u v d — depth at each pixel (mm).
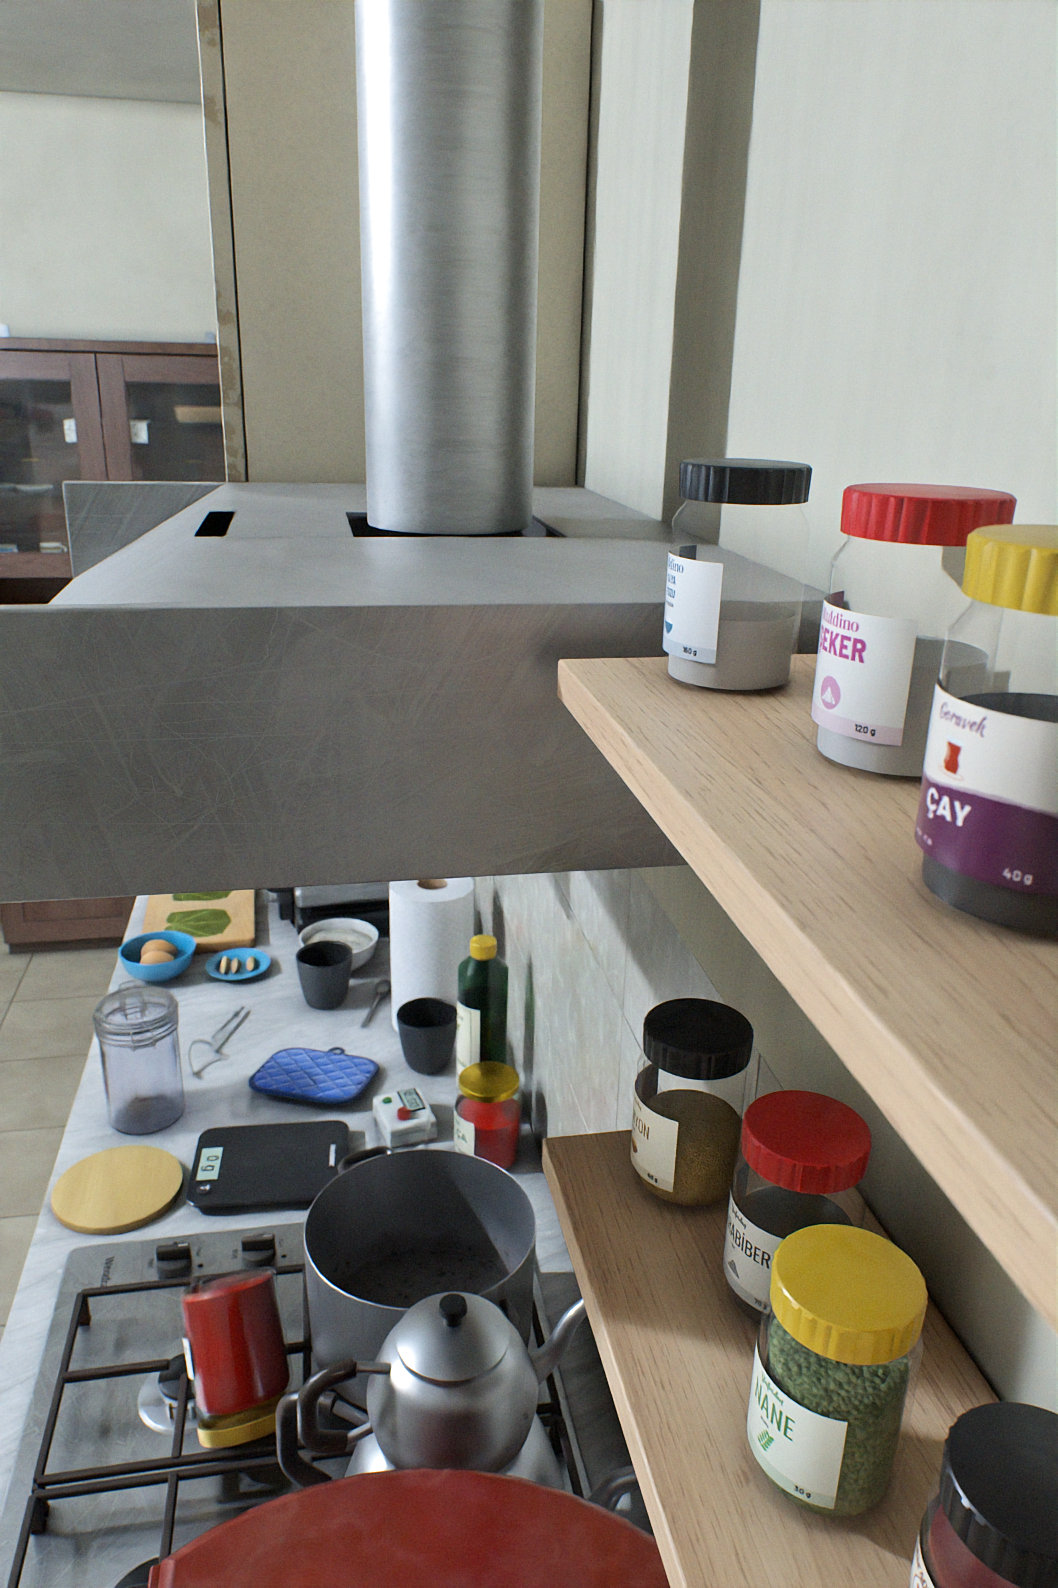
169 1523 944
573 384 1092
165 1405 1095
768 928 290
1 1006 3486
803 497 454
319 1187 1382
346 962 1772
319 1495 660
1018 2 419
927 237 485
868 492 355
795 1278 399
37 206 3387
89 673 514
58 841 538
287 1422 920
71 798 532
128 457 3393
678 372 811
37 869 540
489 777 568
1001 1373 467
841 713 375
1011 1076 217
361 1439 897
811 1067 638
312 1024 1757
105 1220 1328
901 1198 543
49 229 3413
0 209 3372
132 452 3394
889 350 520
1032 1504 321
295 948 1985
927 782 283
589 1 987
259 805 550
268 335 1028
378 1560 625
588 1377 1153
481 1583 615
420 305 714
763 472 440
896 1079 228
